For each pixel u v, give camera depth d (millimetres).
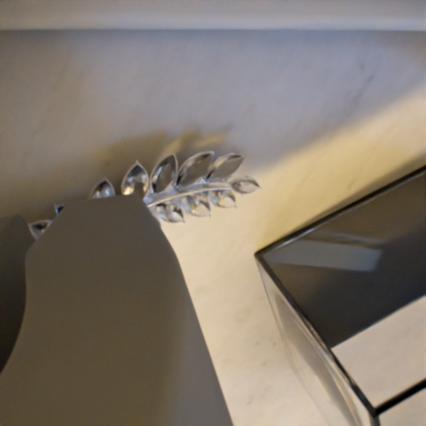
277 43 181
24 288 132
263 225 217
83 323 87
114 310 88
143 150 182
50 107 164
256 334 248
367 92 204
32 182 174
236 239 216
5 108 159
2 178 169
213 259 216
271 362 261
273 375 267
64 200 181
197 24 145
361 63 196
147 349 79
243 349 249
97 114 170
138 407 71
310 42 185
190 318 92
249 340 248
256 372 261
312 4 155
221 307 231
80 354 81
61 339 85
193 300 223
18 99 159
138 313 86
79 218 124
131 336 82
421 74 209
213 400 96
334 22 159
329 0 156
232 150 195
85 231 117
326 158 212
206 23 146
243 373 258
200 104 181
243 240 217
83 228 118
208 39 171
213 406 95
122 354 79
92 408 73
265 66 183
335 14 158
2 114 160
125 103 172
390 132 217
